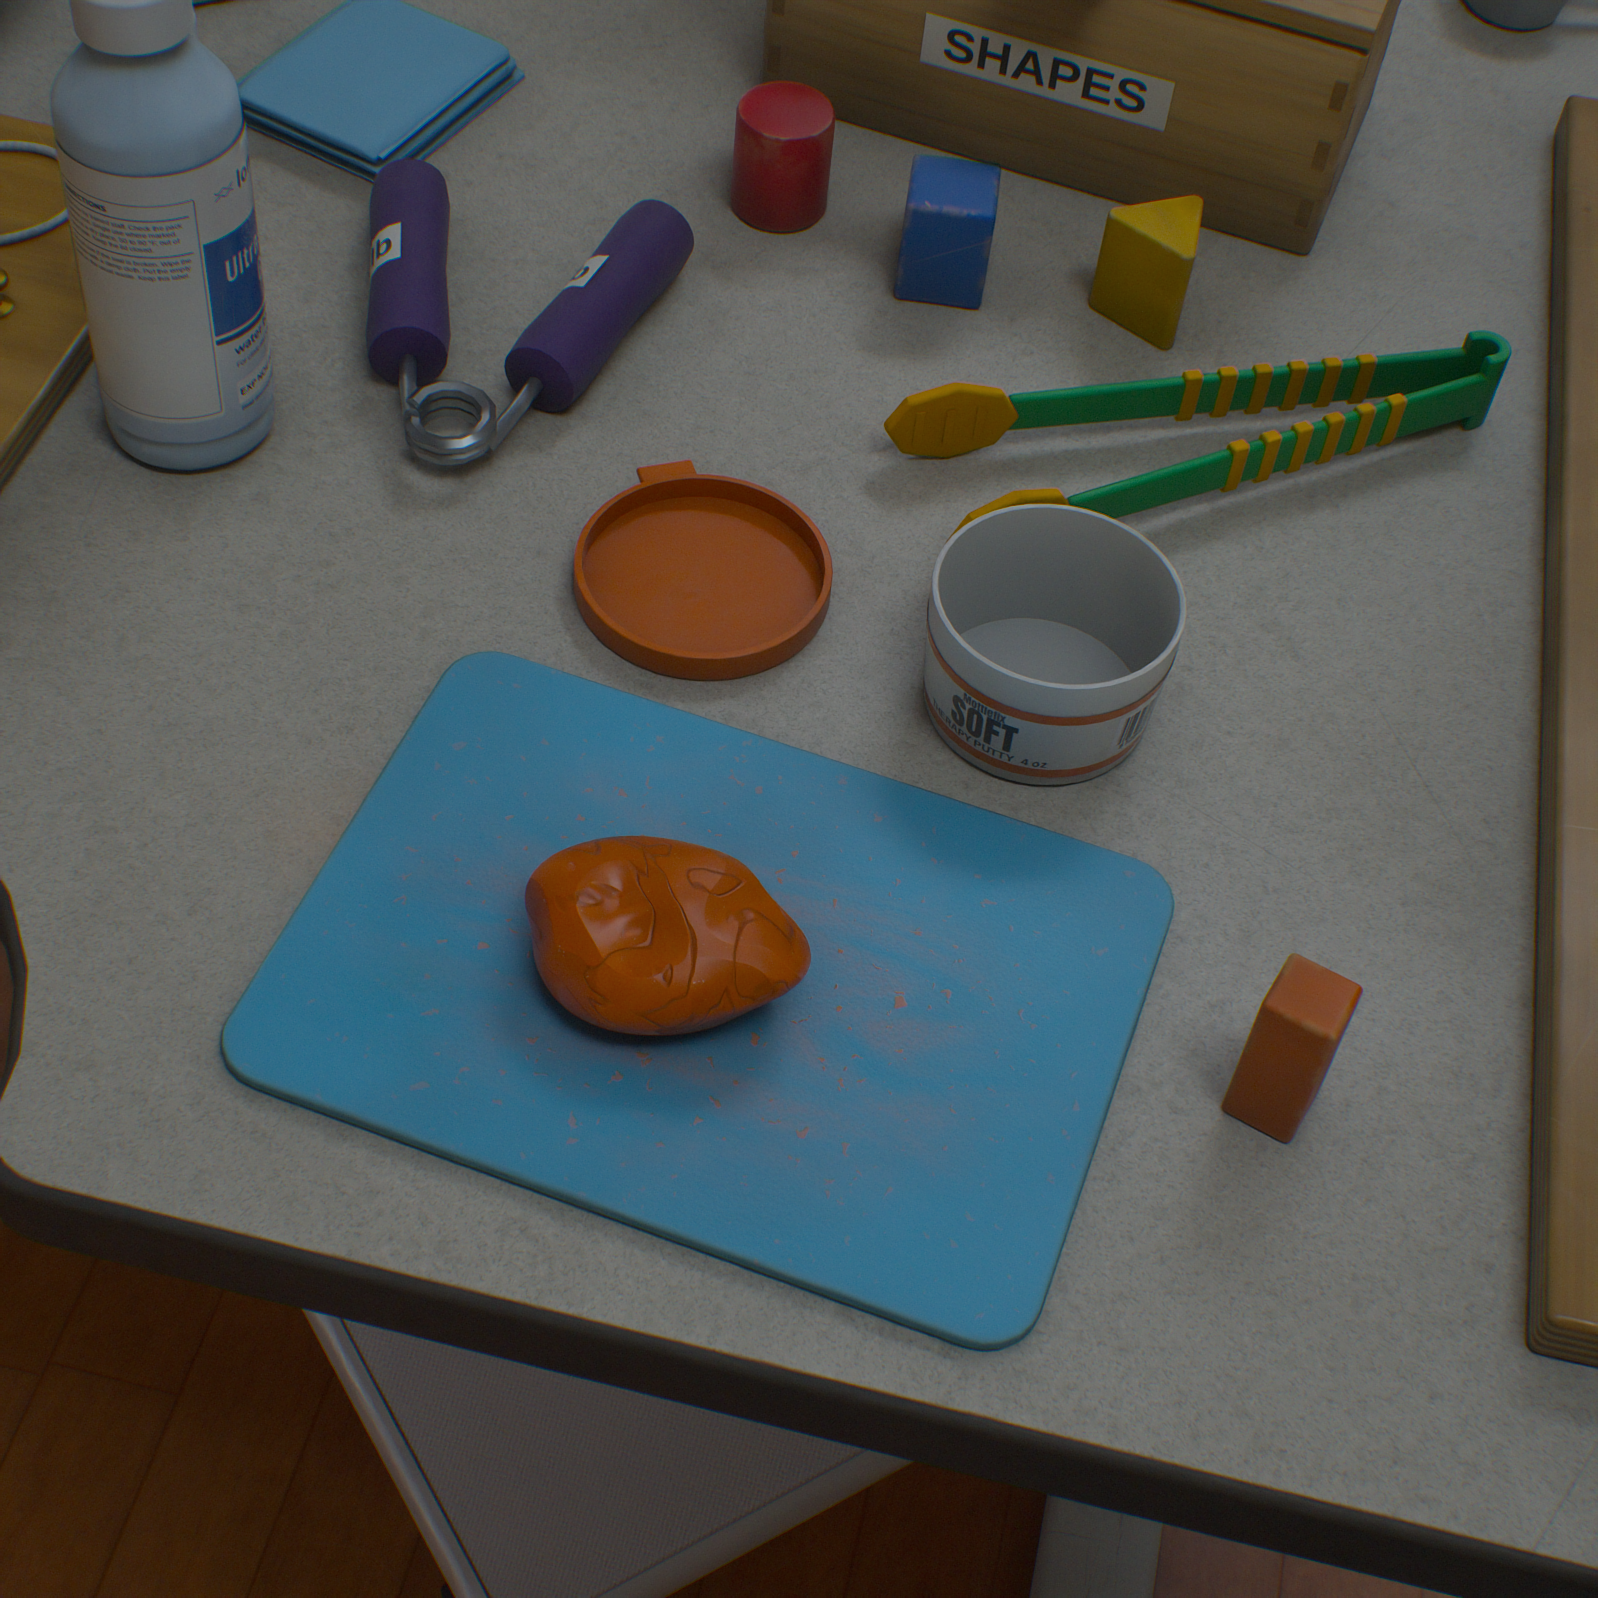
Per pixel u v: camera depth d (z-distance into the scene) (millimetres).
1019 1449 596
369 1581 1319
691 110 912
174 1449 1357
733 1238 614
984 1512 1368
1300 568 784
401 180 832
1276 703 747
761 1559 1342
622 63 927
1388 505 806
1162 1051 664
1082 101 870
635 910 635
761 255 862
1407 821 722
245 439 772
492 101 905
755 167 852
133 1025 646
